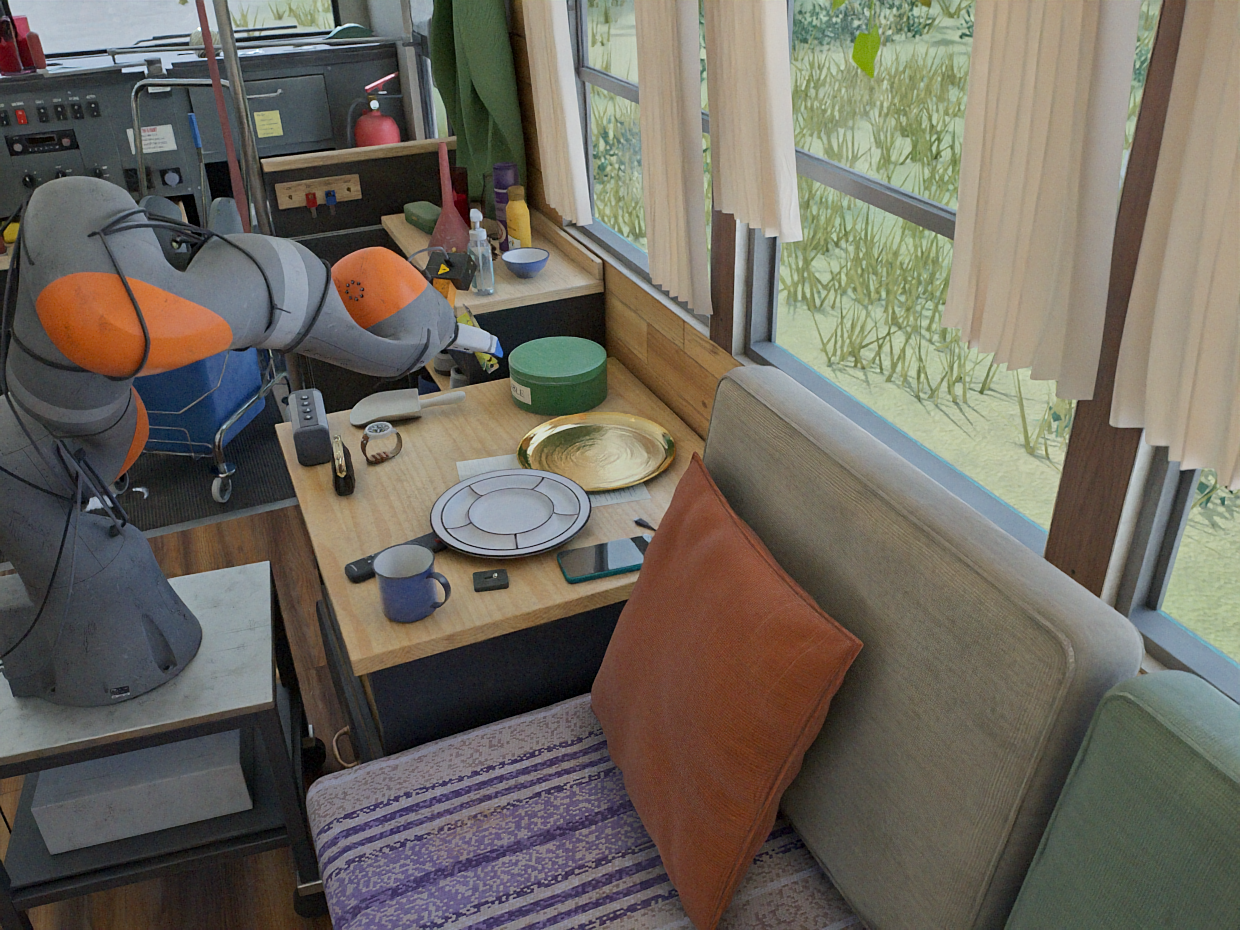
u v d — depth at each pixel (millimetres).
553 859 1289
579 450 1879
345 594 1531
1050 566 993
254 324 1218
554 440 1913
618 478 1791
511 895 1246
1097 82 877
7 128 3145
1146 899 829
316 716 2177
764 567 1178
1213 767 777
